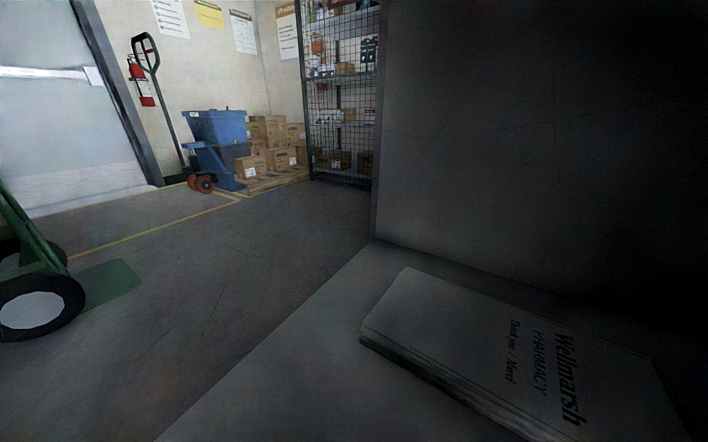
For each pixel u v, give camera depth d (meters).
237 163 2.230
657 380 0.202
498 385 0.200
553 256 0.313
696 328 0.263
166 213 1.852
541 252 0.319
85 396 0.668
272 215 1.789
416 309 0.276
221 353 0.781
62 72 1.862
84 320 0.912
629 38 0.212
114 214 1.847
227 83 2.787
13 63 1.709
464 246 0.377
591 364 0.215
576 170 0.267
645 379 0.203
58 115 1.937
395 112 0.355
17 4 1.663
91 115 2.088
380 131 0.391
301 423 0.195
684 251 0.245
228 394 0.216
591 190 0.267
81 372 0.730
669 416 0.179
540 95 0.259
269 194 2.231
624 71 0.221
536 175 0.289
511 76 0.267
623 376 0.206
